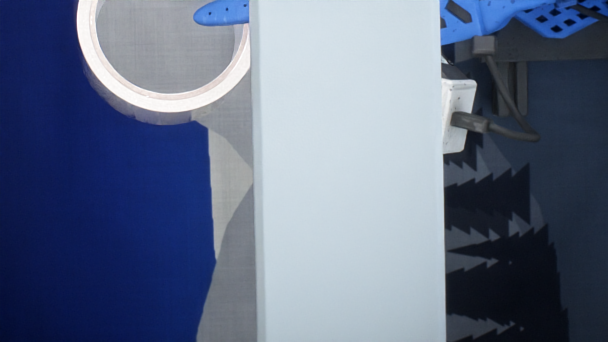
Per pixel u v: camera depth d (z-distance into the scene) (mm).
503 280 1010
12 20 1010
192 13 1010
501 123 1010
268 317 300
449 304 1010
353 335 300
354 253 300
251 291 1010
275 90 300
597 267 1010
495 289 1010
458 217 1010
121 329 1010
